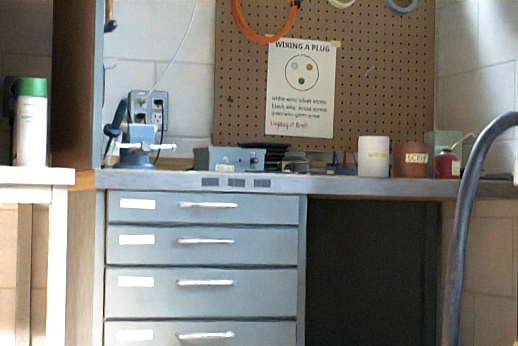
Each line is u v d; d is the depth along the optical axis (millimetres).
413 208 3545
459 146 3294
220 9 3382
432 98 3582
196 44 3383
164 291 2686
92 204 2688
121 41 3316
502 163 3248
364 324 3488
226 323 2729
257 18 3415
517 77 3187
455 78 3514
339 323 3464
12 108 3174
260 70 3415
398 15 3553
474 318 3371
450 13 3555
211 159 2844
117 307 2652
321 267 3450
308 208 3442
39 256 3234
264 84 3418
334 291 3461
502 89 3259
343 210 3475
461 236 2436
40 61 3245
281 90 3433
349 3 3455
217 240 2693
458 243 2434
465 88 3456
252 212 2754
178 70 3365
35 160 2707
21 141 2709
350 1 3458
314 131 3461
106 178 2642
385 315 3510
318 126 3466
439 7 3623
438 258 3586
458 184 2911
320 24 3475
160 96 3302
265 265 2783
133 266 2681
